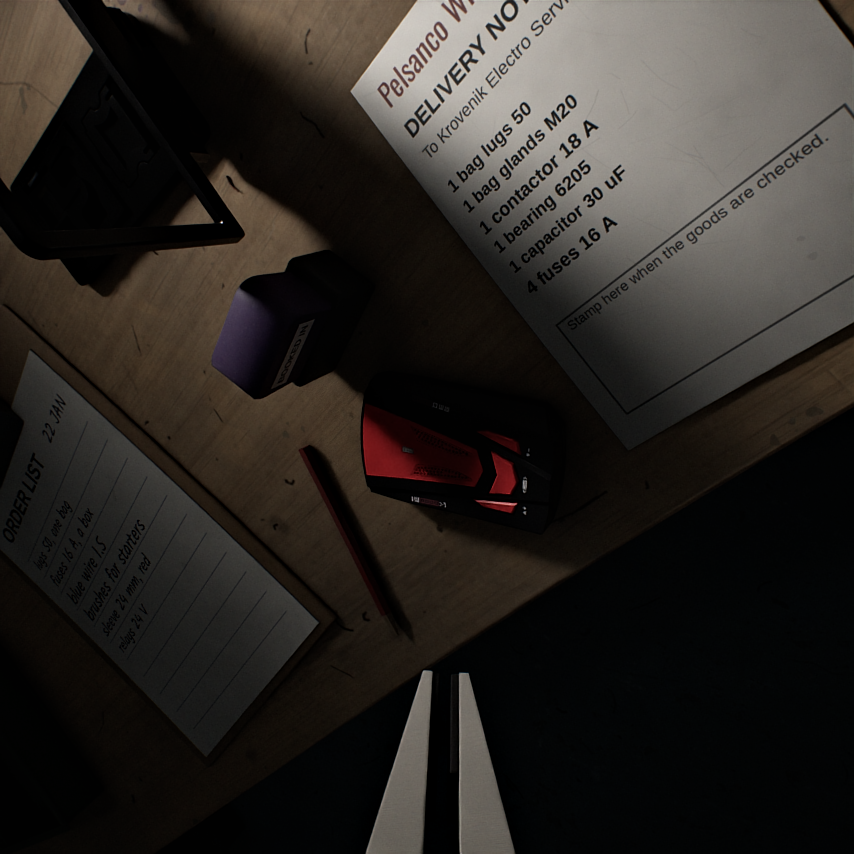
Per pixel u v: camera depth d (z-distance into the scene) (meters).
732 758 1.363
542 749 1.566
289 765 1.997
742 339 0.302
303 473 0.444
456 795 0.156
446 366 0.372
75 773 0.677
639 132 0.293
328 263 0.364
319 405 0.419
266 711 0.542
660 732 1.415
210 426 0.466
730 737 1.350
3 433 0.550
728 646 1.288
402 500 0.392
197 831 2.075
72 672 0.645
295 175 0.373
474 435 0.351
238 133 0.380
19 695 0.673
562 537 0.376
